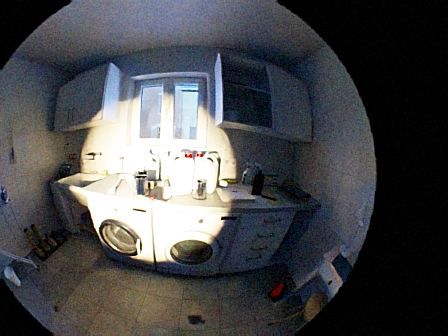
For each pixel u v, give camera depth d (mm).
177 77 1184
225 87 850
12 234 372
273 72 619
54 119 1044
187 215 785
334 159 416
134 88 1278
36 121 798
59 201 1165
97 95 910
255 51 726
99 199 867
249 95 888
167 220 790
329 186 480
